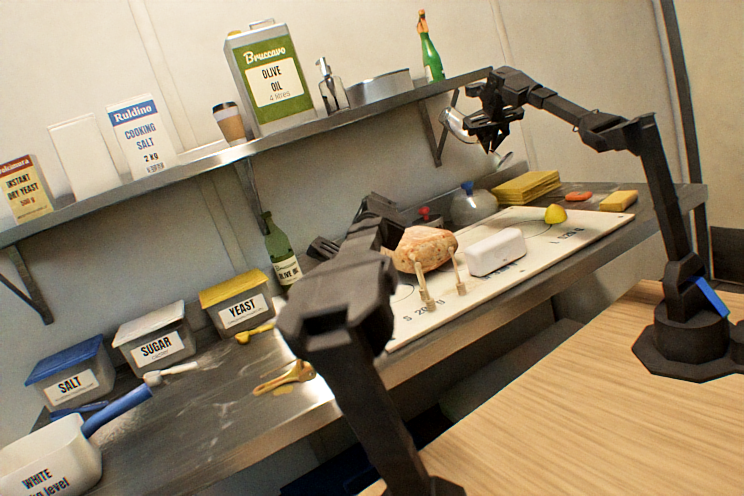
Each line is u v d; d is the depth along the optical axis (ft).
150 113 3.439
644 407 2.309
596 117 2.598
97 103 3.779
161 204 4.113
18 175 3.129
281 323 1.204
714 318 2.372
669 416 2.185
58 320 3.878
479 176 5.477
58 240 3.800
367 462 4.043
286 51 3.737
